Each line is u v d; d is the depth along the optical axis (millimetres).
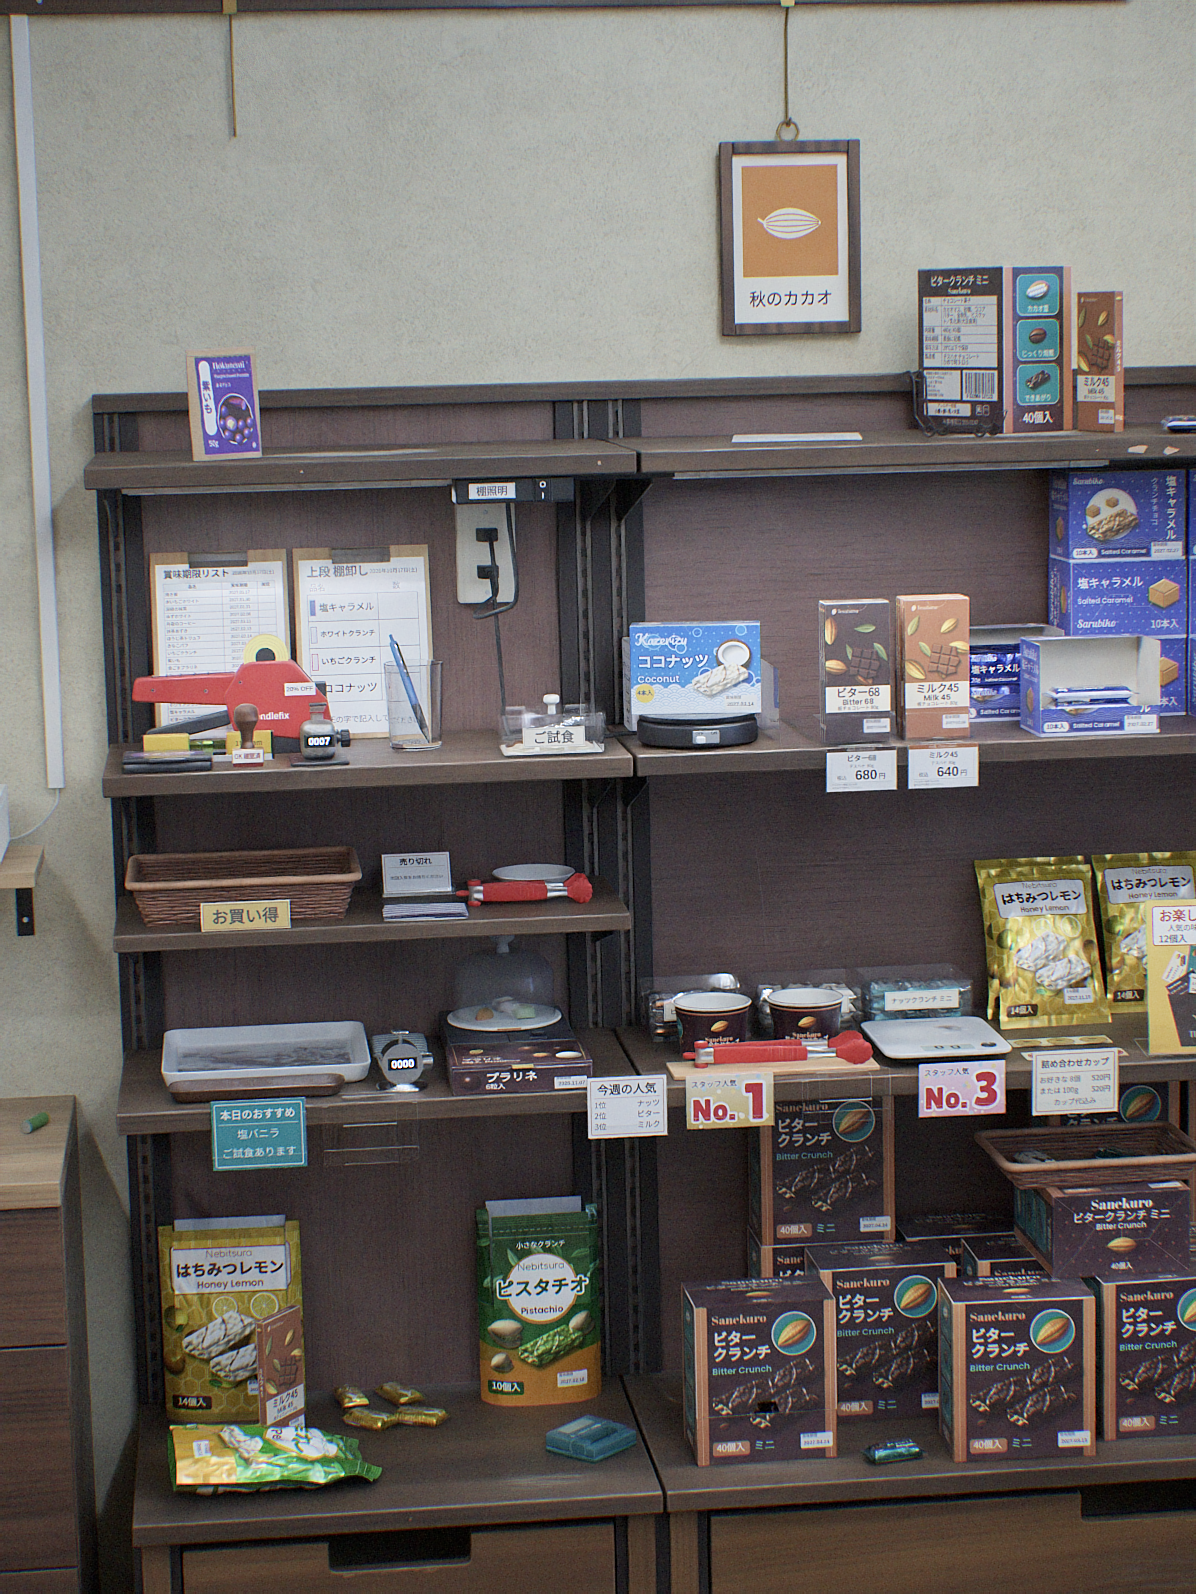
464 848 3961
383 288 3870
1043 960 3949
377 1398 4006
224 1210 3993
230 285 3849
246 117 3823
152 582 3858
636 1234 4047
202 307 3849
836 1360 3867
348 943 3961
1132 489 3860
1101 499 3857
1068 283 3741
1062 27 3918
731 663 3730
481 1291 3971
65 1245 3621
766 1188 3942
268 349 3865
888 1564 3740
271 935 3677
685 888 4000
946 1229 4006
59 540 3870
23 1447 3617
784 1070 3728
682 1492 3670
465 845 3960
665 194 3892
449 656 3924
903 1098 4072
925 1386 3885
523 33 3845
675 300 3912
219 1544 3660
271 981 3957
